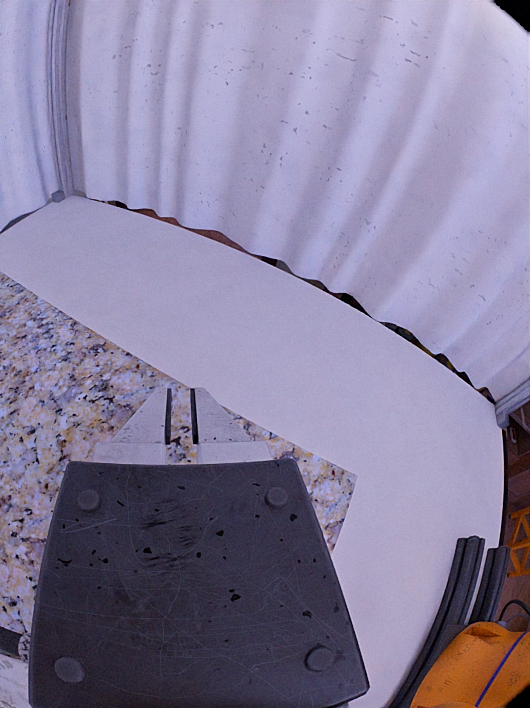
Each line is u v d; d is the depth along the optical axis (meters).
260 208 0.458
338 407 0.370
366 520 0.282
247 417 0.344
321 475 0.310
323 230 0.431
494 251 0.275
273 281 0.501
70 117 0.453
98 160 0.517
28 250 0.469
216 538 0.056
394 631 0.186
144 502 0.063
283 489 0.067
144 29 0.238
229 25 0.211
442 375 0.445
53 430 0.291
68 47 0.281
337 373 0.404
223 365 0.382
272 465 0.077
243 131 0.376
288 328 0.439
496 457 0.351
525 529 0.829
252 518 0.061
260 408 0.353
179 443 0.311
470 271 0.333
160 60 0.299
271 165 0.386
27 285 0.415
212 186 0.486
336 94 0.256
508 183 0.189
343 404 0.374
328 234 0.437
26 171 0.467
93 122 0.435
